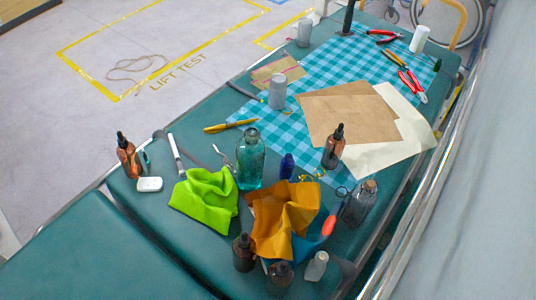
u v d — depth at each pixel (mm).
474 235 451
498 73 1011
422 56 1167
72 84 1865
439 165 507
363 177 783
